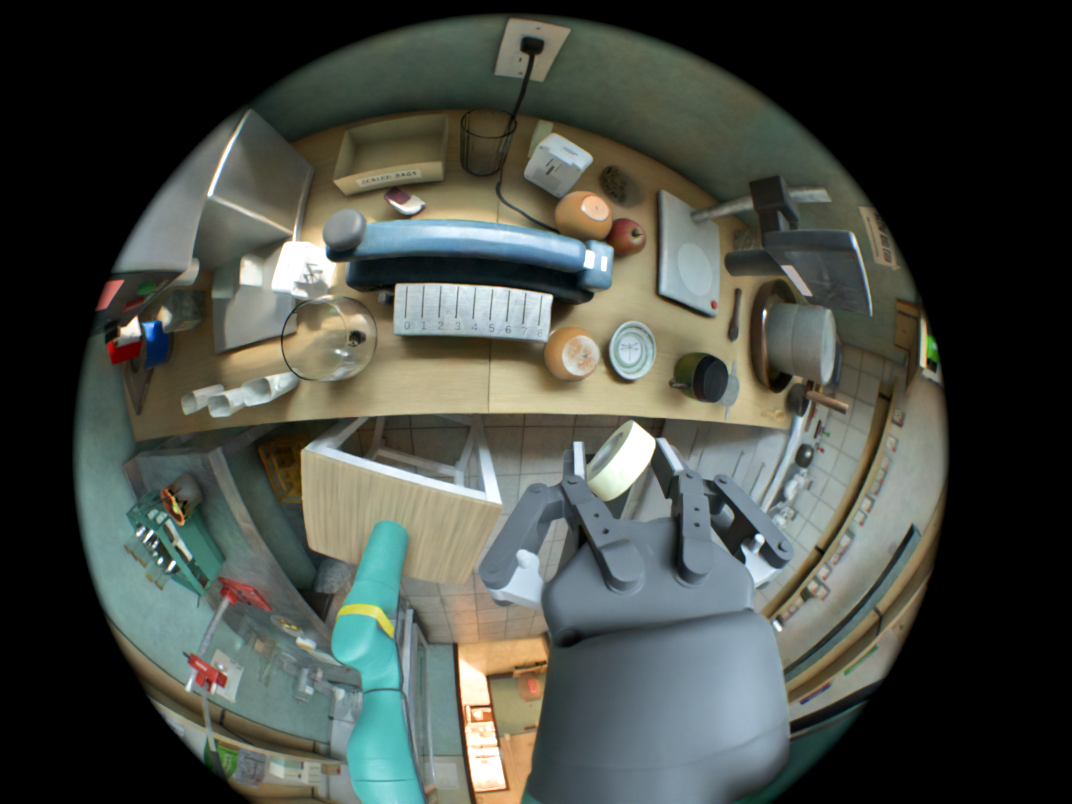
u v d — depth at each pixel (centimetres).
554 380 37.2
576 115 14.2
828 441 61.3
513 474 143.4
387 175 16.8
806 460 55.0
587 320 33.8
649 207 25.6
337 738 63.5
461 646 236.9
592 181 23.1
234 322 19.9
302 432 90.3
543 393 37.8
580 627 6.3
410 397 34.3
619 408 41.3
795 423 57.8
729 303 35.2
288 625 50.7
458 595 186.4
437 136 16.1
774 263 14.2
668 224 25.4
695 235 26.3
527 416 129.7
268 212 10.9
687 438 122.7
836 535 50.5
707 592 5.9
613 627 6.0
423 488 50.0
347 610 30.0
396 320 24.4
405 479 50.3
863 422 37.4
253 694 34.6
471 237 18.0
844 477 50.2
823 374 25.4
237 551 35.8
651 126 12.1
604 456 17.2
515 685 294.0
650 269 31.1
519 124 16.5
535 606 8.3
